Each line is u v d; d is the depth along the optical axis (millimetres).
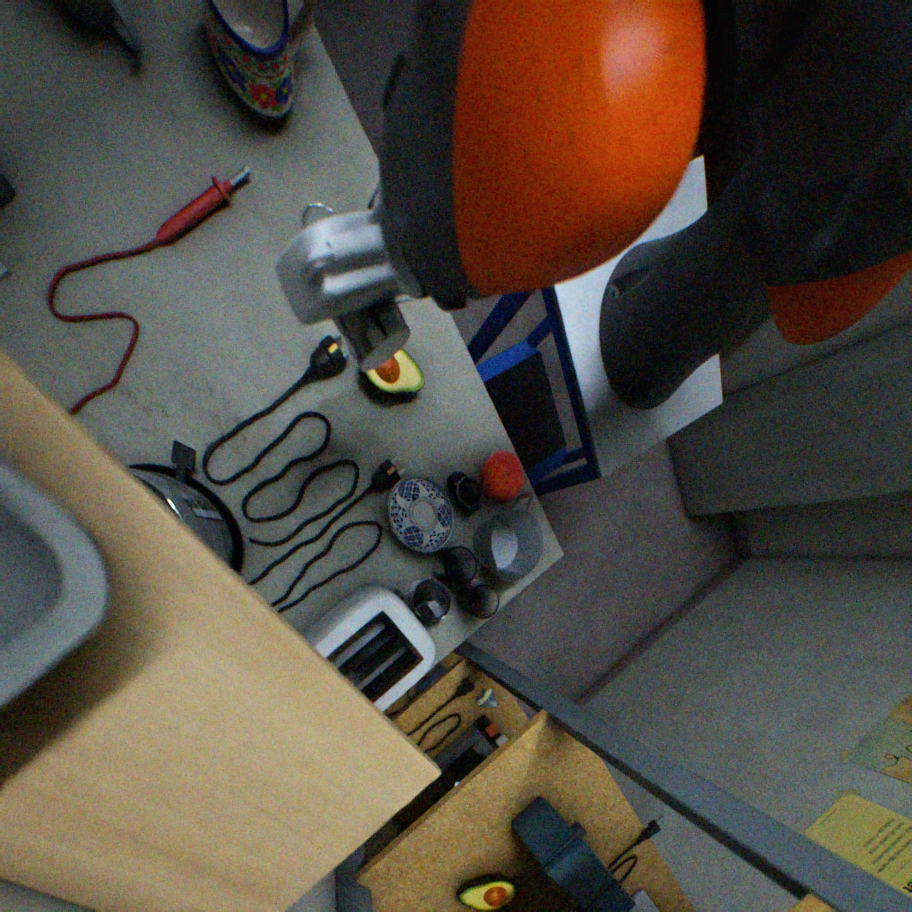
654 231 715
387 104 251
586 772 667
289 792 320
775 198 485
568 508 1742
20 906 266
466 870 647
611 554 1925
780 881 299
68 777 255
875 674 1357
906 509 1507
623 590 2042
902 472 1227
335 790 336
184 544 232
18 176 441
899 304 1182
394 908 616
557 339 750
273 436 616
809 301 503
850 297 479
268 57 425
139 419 552
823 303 495
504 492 728
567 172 190
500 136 190
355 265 293
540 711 592
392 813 370
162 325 526
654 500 1899
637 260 677
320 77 496
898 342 1135
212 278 527
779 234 496
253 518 644
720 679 1729
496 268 247
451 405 694
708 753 1515
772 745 1393
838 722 1318
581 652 2096
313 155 519
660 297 649
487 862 660
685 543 2079
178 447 552
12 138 431
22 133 432
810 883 270
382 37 1021
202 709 270
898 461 1217
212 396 572
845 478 1356
